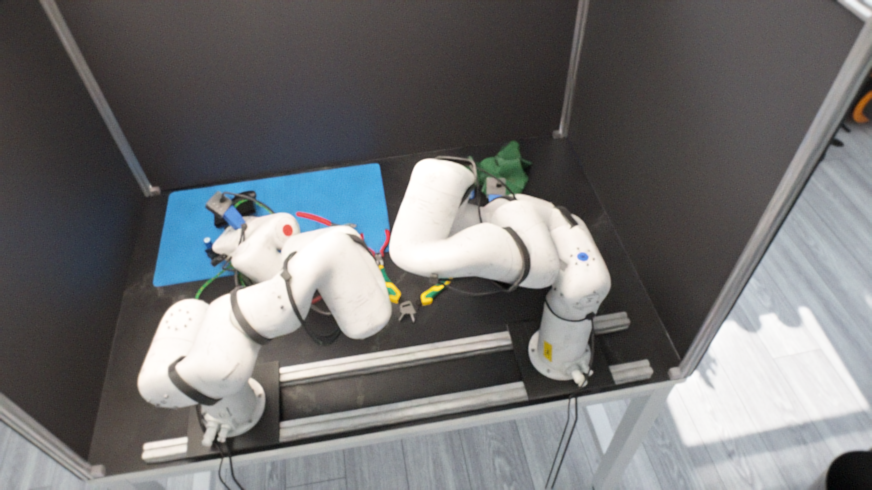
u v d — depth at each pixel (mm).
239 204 1552
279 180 1665
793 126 802
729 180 970
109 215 1405
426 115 1622
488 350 1259
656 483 1799
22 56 1123
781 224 859
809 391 1972
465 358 1263
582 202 1557
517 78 1579
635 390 1211
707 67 983
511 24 1458
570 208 1544
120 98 1434
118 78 1394
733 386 1999
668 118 1138
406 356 1238
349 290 861
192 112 1496
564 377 1171
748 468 1813
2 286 967
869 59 653
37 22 1195
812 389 1976
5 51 1068
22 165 1075
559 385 1171
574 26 1489
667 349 1253
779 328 2141
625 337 1278
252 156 1630
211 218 1577
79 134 1312
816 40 736
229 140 1578
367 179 1651
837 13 696
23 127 1095
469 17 1426
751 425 1904
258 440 1123
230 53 1395
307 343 1306
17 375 970
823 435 1868
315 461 1896
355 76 1497
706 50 978
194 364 833
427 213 884
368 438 1174
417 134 1666
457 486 1823
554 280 959
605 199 1517
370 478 1852
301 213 1555
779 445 1855
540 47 1520
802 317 2168
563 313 1036
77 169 1281
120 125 1489
